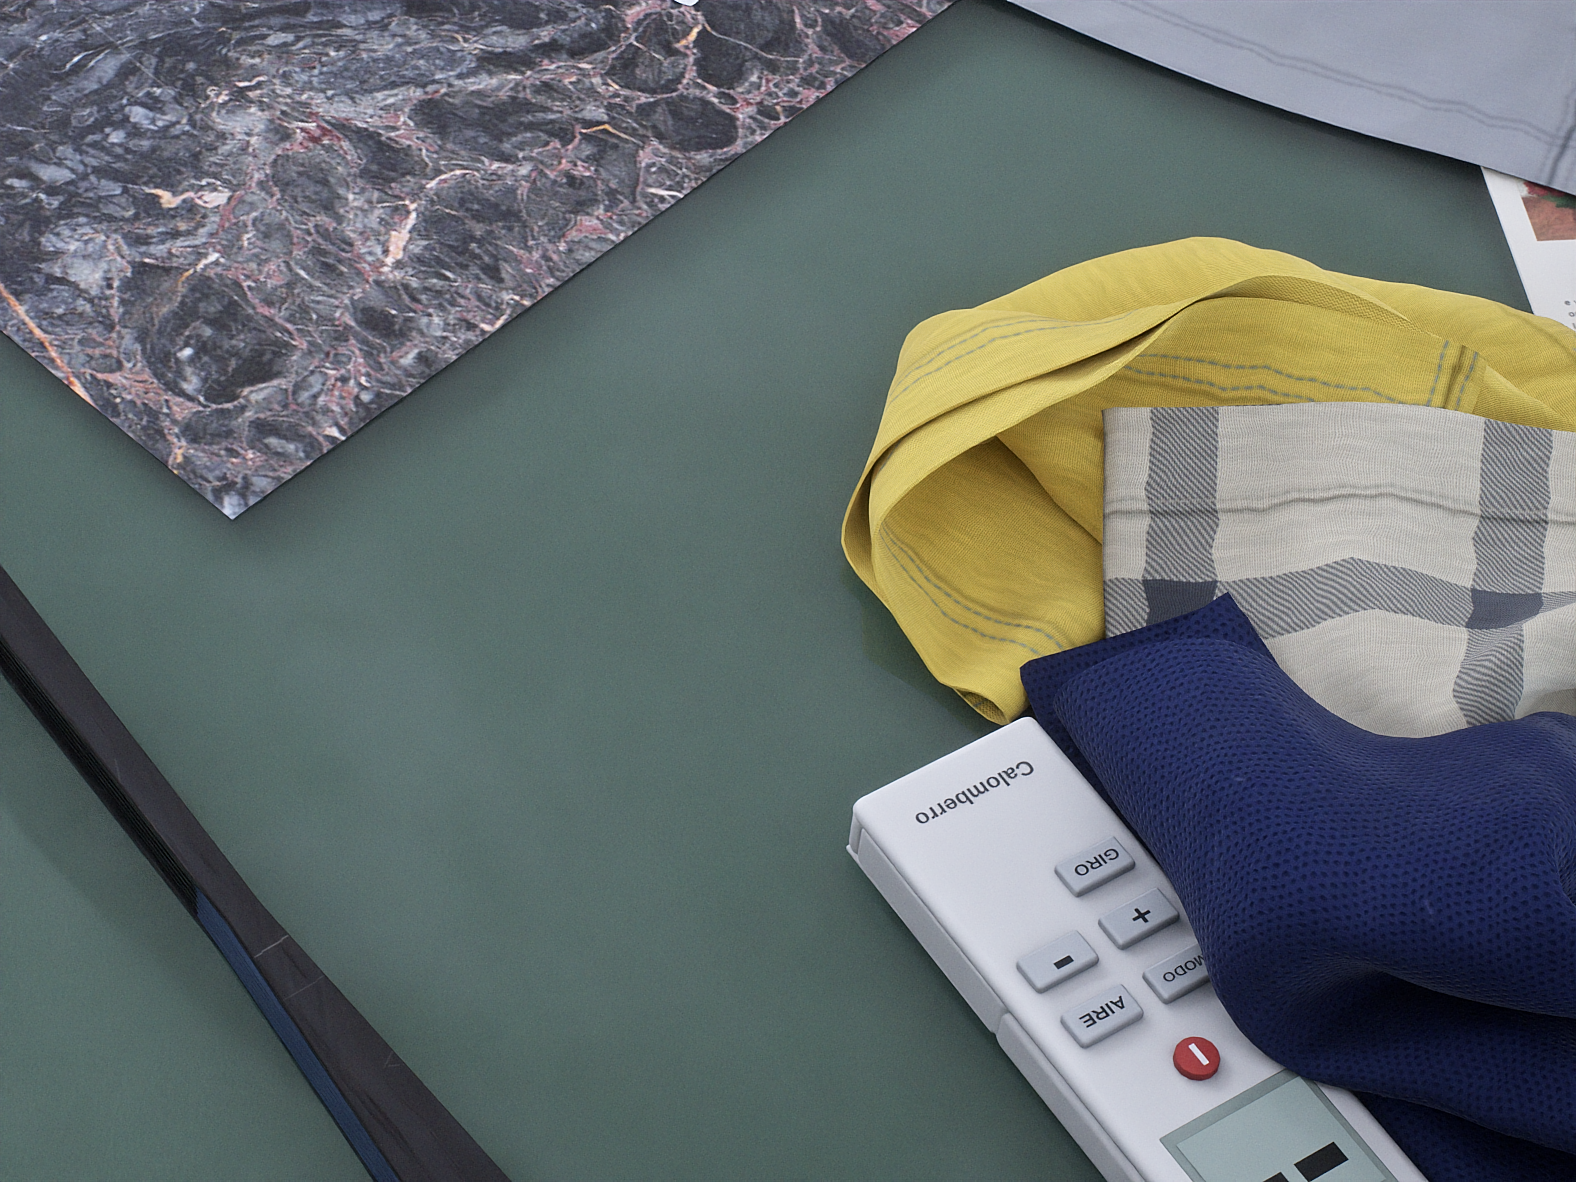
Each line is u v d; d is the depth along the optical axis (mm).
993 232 925
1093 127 951
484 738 819
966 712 828
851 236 922
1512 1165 735
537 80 944
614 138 932
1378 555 822
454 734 819
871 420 883
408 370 879
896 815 779
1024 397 834
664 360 893
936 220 927
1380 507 831
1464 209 937
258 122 930
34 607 837
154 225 906
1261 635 822
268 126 930
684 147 931
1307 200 937
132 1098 756
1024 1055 754
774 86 946
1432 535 829
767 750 820
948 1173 753
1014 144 946
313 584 845
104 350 879
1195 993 753
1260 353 856
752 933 788
